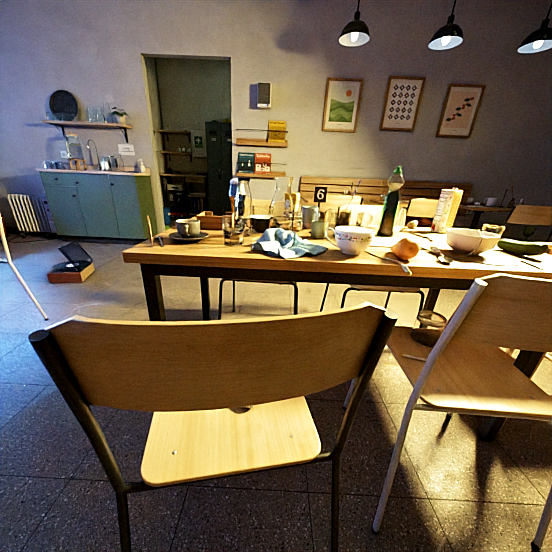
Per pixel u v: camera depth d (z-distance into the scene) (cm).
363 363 40.3
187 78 482.6
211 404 35.6
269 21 289.9
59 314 184.2
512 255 89.9
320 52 299.5
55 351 28.0
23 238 369.2
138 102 323.9
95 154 349.0
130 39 299.5
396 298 232.8
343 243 79.6
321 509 82.4
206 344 28.7
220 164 497.2
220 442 53.7
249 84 313.4
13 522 76.3
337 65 303.8
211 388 33.5
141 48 302.5
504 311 48.9
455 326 51.8
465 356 83.9
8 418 107.3
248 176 346.7
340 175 351.0
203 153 517.7
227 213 119.9
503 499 87.2
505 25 285.7
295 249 80.9
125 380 31.5
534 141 328.9
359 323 33.3
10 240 356.8
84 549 71.5
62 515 78.3
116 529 75.7
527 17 282.6
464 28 287.7
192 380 32.1
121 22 293.7
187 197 530.9
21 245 336.9
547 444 106.5
